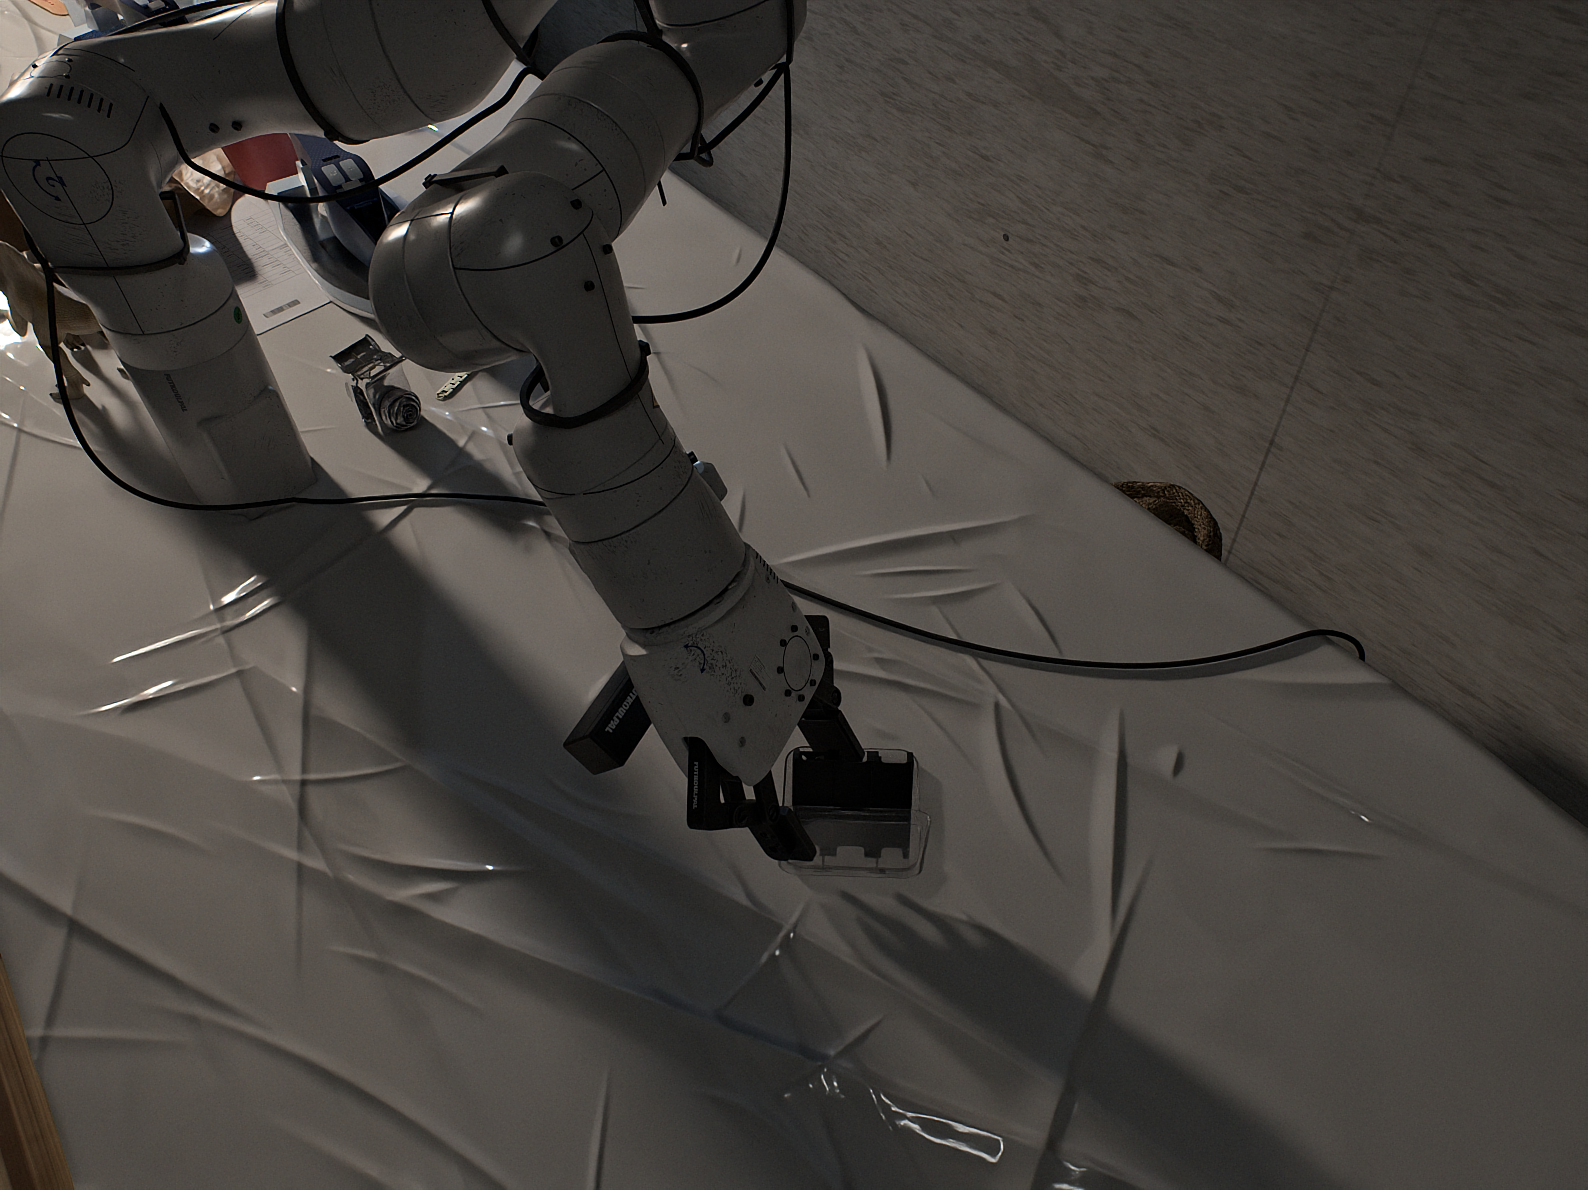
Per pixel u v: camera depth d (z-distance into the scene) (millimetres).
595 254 480
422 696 816
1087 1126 619
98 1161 605
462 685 822
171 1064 643
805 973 677
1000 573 886
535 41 733
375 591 883
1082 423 1429
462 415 1021
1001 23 1242
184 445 888
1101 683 814
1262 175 1076
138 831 745
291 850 735
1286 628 829
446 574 893
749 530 921
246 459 904
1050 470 946
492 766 776
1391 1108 625
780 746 617
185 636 855
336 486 961
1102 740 782
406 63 688
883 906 704
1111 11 1126
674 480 537
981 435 979
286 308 1131
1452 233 963
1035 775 765
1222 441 1262
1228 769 766
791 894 710
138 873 724
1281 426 1190
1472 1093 630
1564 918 693
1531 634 1076
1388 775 757
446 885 718
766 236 1820
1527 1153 610
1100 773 765
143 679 829
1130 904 703
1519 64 870
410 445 995
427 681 825
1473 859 718
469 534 922
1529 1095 629
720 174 1846
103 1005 663
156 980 676
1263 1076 636
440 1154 615
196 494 940
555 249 461
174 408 860
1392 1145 613
